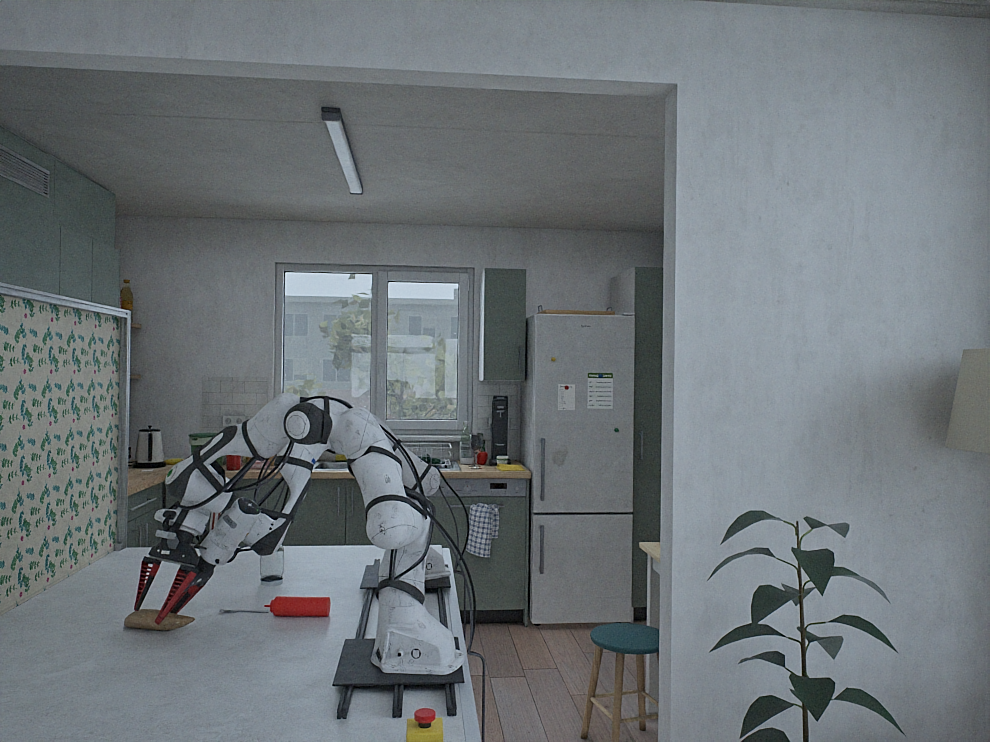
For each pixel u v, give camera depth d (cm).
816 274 204.7
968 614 208.3
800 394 204.1
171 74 256.5
